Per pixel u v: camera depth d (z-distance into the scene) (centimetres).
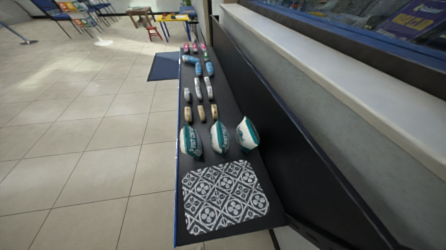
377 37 23.7
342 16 289.1
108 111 128.5
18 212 73.2
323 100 22.3
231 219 26.7
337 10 300.6
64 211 73.4
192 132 28.6
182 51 88.4
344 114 19.3
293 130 20.1
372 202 17.8
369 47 21.1
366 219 11.9
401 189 14.7
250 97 36.4
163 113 126.3
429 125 12.6
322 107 22.7
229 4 70.6
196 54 84.8
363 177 18.3
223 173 33.0
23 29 338.7
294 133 20.0
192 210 27.8
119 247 63.5
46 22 392.0
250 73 33.1
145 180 84.5
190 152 25.3
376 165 16.6
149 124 116.8
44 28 344.6
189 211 27.6
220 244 64.1
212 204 28.5
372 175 17.2
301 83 26.5
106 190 80.6
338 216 14.9
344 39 24.4
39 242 64.8
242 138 29.2
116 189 80.9
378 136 15.8
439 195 12.2
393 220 15.9
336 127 20.9
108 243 64.5
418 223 13.9
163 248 63.2
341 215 14.5
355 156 18.9
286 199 26.7
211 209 27.9
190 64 75.0
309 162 17.9
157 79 167.4
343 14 298.3
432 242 13.1
